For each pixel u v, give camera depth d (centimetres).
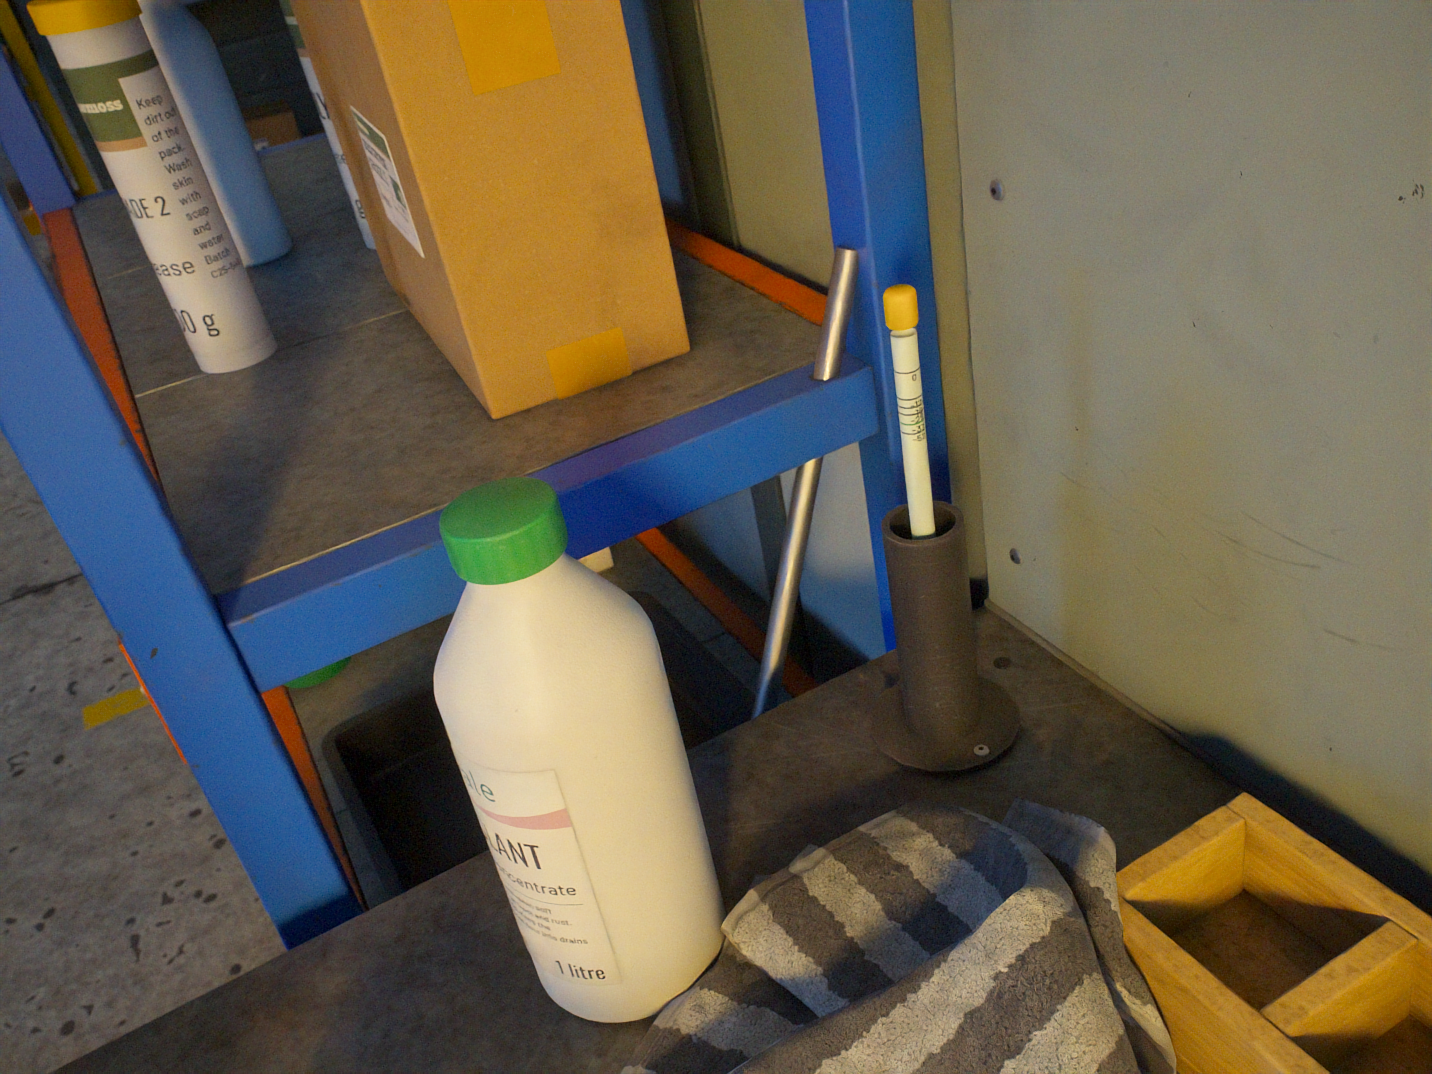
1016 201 58.5
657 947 53.1
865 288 69.0
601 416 71.9
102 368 92.4
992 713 66.7
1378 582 48.4
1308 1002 44.9
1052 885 47.5
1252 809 52.2
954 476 81.3
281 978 60.9
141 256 114.8
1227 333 50.1
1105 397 58.2
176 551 56.7
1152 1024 47.3
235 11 515.6
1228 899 53.7
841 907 54.6
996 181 59.0
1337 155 42.9
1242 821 51.9
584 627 46.7
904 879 54.9
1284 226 45.8
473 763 48.2
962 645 62.6
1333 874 49.1
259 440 77.2
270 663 61.9
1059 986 44.6
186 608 58.0
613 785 48.3
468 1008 57.4
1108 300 55.5
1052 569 67.8
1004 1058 44.4
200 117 100.3
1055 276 58.1
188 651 58.9
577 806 48.1
